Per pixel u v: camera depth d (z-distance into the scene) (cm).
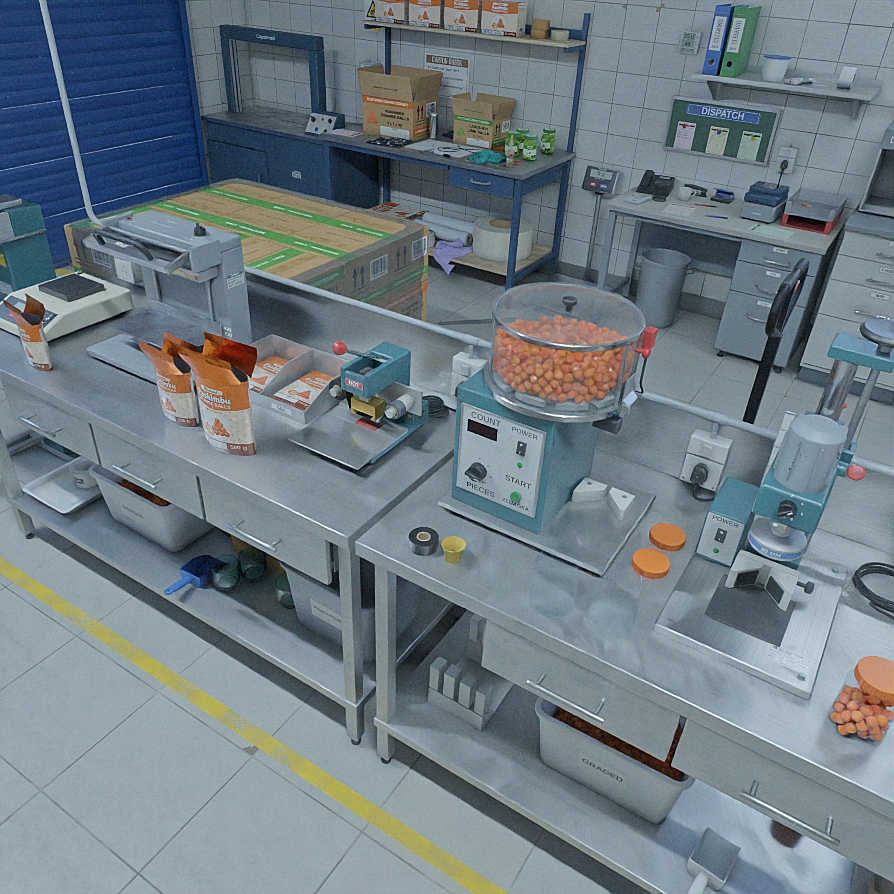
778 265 402.3
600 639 149.5
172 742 222.2
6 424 356.4
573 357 154.4
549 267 542.3
